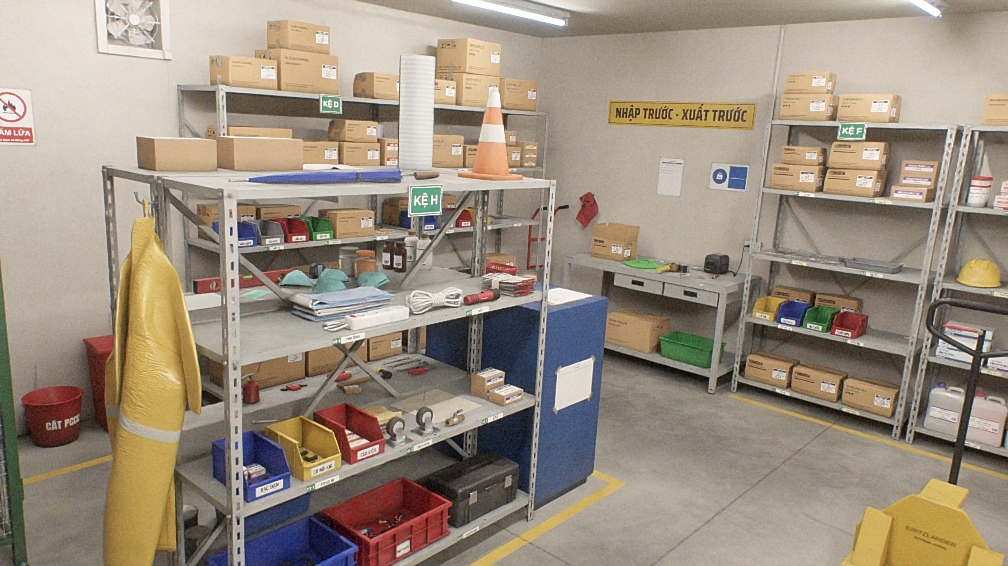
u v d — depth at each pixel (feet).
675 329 20.011
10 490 9.335
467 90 17.720
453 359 12.266
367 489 11.150
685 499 12.176
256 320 8.316
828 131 16.730
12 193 12.530
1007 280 14.822
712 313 19.212
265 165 9.257
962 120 14.994
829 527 11.557
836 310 16.421
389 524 10.138
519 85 19.085
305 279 10.024
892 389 15.371
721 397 17.057
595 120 20.915
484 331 11.686
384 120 18.056
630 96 20.055
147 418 7.481
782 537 11.185
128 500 7.639
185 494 11.516
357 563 9.192
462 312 9.262
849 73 16.291
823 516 11.885
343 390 10.656
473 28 19.710
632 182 20.346
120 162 13.704
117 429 7.588
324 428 8.404
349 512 9.871
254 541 8.819
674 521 11.464
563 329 11.149
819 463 13.836
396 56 17.974
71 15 12.700
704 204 18.982
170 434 7.581
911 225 15.839
